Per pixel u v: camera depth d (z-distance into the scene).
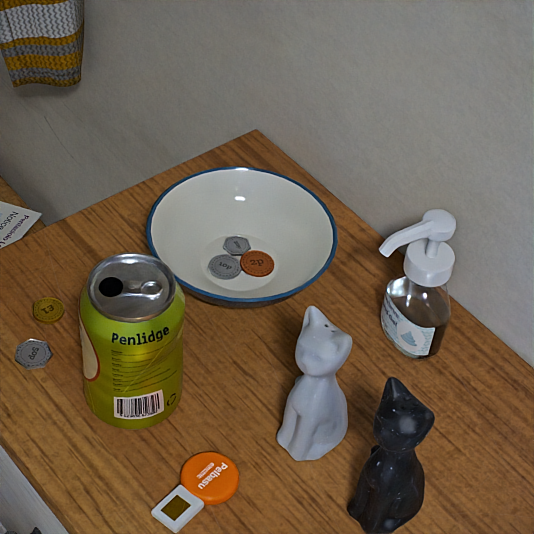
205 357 0.822
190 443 0.771
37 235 0.891
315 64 0.899
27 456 0.753
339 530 0.734
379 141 0.877
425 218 0.764
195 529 0.727
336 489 0.755
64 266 0.871
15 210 1.457
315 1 0.864
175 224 0.880
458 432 0.794
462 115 0.791
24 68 1.166
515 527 0.745
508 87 0.744
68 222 0.903
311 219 0.885
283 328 0.846
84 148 1.310
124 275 0.718
